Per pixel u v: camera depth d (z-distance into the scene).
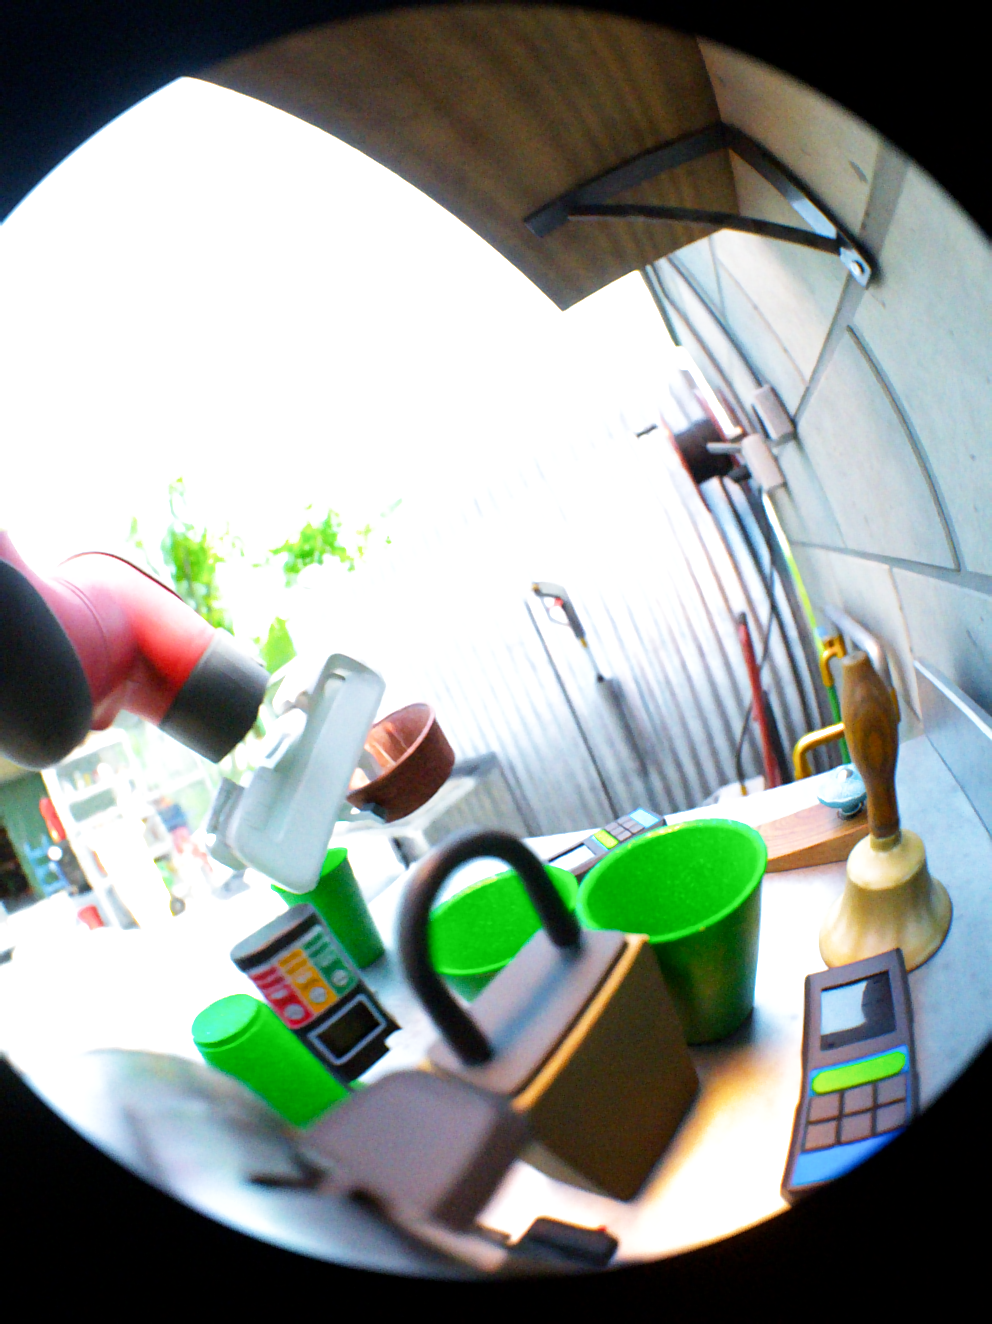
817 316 0.235
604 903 0.188
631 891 0.199
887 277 0.117
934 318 0.102
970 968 0.080
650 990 0.119
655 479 1.472
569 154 0.153
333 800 0.321
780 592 1.330
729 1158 0.074
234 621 26.028
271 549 8.655
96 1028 1.189
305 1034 0.128
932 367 0.129
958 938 0.100
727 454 1.089
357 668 0.377
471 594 1.933
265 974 0.129
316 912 0.160
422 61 0.074
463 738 2.137
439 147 0.132
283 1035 0.153
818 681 1.308
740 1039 0.139
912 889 0.124
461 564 1.933
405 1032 0.236
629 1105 0.093
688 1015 0.141
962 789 0.183
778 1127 0.078
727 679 1.477
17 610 0.110
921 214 0.058
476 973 0.153
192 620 0.265
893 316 0.137
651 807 1.721
